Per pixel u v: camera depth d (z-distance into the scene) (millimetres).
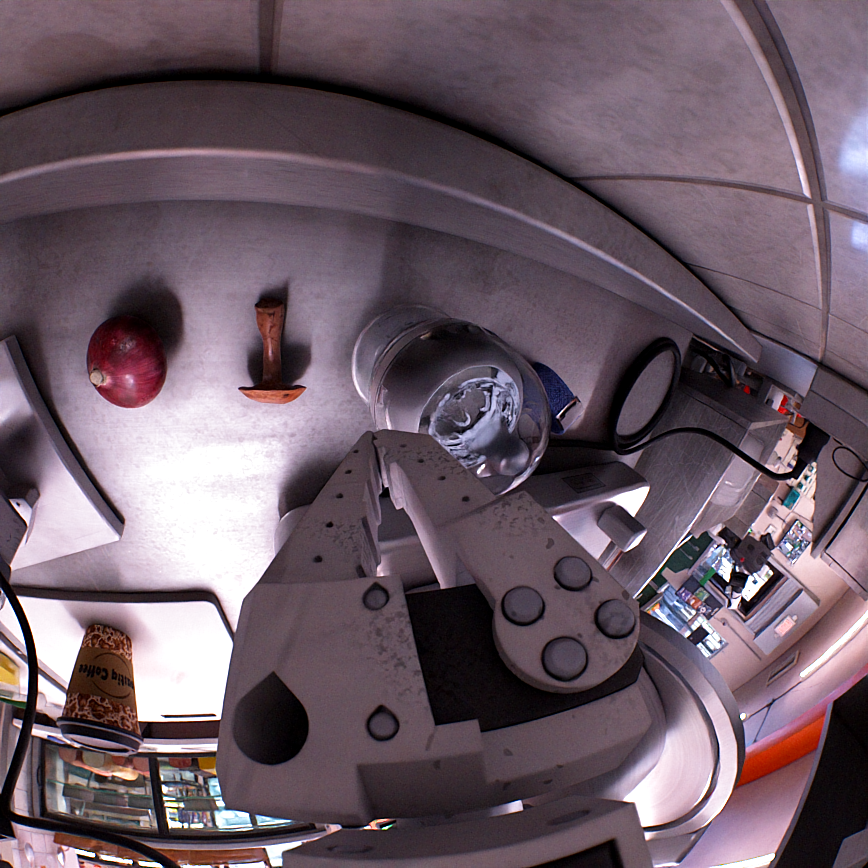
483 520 57
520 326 238
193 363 158
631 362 321
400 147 69
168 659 249
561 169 92
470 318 218
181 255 128
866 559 454
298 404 199
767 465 3418
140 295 127
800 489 2874
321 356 190
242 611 51
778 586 2999
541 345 256
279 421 199
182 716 334
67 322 110
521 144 81
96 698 130
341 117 60
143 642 223
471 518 58
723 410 356
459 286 203
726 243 88
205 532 213
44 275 90
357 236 163
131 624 207
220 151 53
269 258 150
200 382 165
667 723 142
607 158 70
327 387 202
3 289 77
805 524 2765
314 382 196
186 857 402
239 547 233
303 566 62
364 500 81
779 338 193
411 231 173
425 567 221
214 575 236
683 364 931
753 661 3033
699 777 102
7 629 141
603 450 383
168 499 188
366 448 100
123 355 109
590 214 101
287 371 186
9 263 73
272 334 155
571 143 69
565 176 97
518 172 84
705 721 118
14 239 69
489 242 177
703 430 323
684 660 145
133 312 129
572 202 96
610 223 107
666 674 155
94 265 106
